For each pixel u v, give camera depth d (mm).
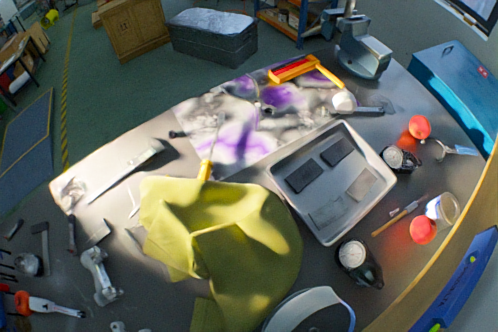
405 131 543
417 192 463
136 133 584
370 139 536
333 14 581
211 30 1668
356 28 570
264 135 553
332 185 486
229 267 403
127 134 585
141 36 1976
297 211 433
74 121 1814
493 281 166
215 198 476
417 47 1257
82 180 531
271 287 386
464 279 188
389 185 461
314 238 441
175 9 2686
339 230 440
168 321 381
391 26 1362
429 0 891
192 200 470
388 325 217
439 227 385
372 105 587
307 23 1989
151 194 483
